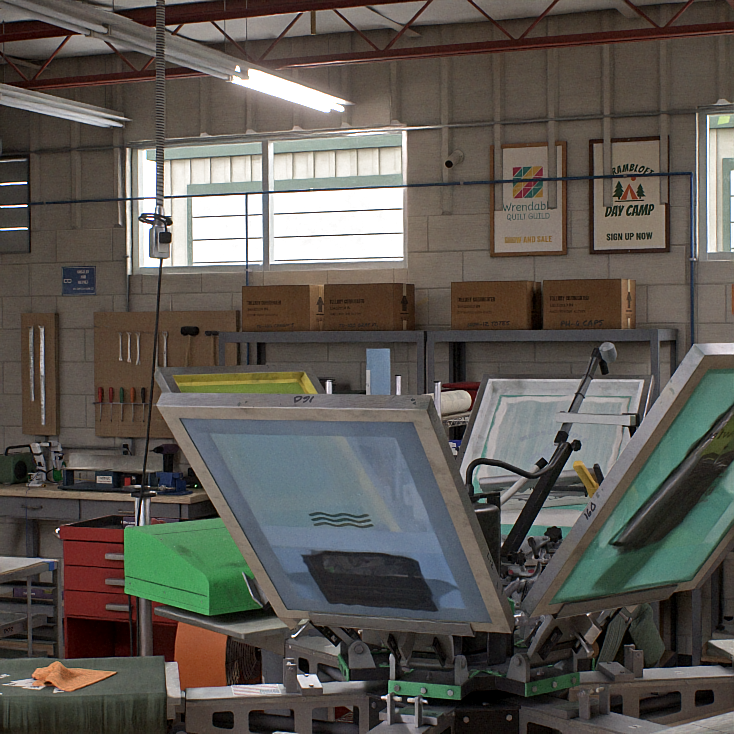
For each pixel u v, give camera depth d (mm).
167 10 7750
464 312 7799
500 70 8104
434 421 2886
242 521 3319
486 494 4054
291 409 2953
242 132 8735
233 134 8758
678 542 3545
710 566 3811
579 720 3617
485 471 4857
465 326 7799
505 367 8158
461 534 3139
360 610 3488
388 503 3121
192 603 4646
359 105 8448
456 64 8220
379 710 3891
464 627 3415
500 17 7796
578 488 4564
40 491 8598
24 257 9339
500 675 3780
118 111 9030
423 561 3258
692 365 3029
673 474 3292
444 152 8236
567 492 4614
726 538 3666
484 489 4655
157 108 4822
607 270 7928
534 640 3695
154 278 8985
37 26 8059
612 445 4801
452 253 8257
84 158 9154
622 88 7872
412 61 8318
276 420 2996
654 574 3601
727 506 3545
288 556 3384
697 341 7757
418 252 8336
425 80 8292
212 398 3030
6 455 8982
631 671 4125
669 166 7776
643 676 4069
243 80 7317
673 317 7800
